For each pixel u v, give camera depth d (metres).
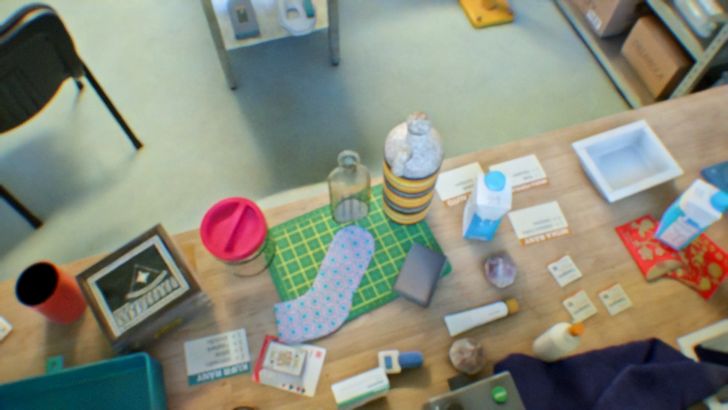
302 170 2.025
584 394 0.794
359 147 2.084
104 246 1.848
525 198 0.975
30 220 1.838
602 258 0.918
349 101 2.198
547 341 0.766
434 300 0.874
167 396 0.786
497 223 0.865
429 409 0.707
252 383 0.801
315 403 0.789
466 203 0.967
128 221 1.900
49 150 2.049
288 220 0.937
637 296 0.883
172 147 2.066
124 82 2.231
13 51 1.315
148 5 2.478
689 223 0.848
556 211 0.961
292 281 0.881
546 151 1.029
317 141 2.094
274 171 2.020
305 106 2.180
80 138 2.080
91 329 0.833
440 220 0.948
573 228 0.946
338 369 0.815
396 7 2.492
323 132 2.116
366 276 0.889
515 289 0.887
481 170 1.001
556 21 2.478
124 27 2.401
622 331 0.853
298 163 2.041
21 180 1.976
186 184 1.983
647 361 0.823
